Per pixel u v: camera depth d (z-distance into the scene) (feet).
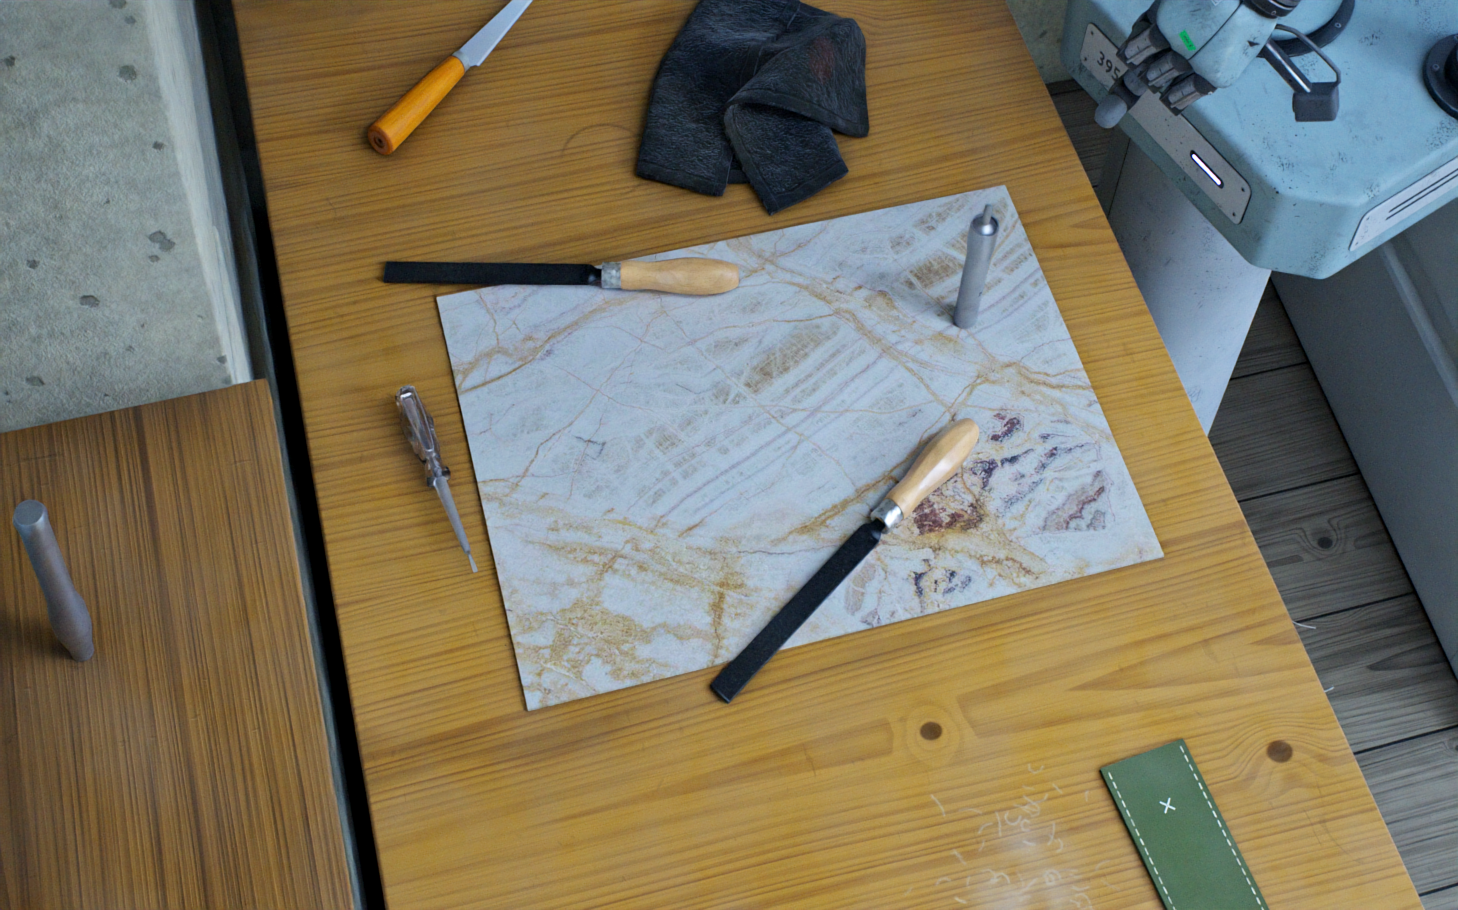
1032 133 5.030
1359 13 5.004
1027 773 4.059
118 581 3.112
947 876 3.928
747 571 4.275
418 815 3.938
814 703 4.120
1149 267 5.613
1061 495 4.425
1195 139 4.847
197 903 2.835
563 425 4.456
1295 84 3.967
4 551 3.130
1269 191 4.695
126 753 2.955
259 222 8.265
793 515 4.359
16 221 2.914
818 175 4.869
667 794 3.991
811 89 4.933
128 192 2.933
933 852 3.954
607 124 4.969
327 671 7.020
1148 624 4.266
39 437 3.250
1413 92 4.862
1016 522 4.380
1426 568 7.521
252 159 7.988
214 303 3.170
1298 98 3.967
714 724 4.082
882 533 4.346
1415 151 4.755
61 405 3.241
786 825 3.969
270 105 4.943
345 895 2.853
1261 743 4.125
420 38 5.096
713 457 4.431
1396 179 4.709
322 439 4.411
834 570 4.258
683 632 4.185
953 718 4.118
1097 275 4.787
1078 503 4.416
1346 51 4.927
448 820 3.936
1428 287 7.250
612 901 3.863
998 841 3.974
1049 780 4.053
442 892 3.854
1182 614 4.284
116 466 3.227
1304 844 4.006
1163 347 4.678
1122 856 3.971
